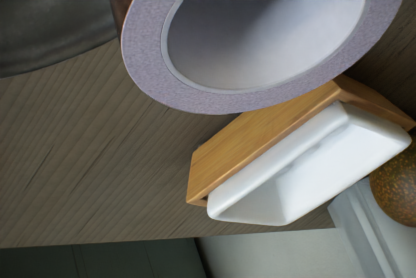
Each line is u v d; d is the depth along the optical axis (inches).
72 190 16.14
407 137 15.33
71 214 17.28
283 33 8.34
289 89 8.24
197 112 8.11
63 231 18.02
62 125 13.55
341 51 7.84
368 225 21.19
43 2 9.35
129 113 14.01
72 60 11.86
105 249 34.36
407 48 15.60
